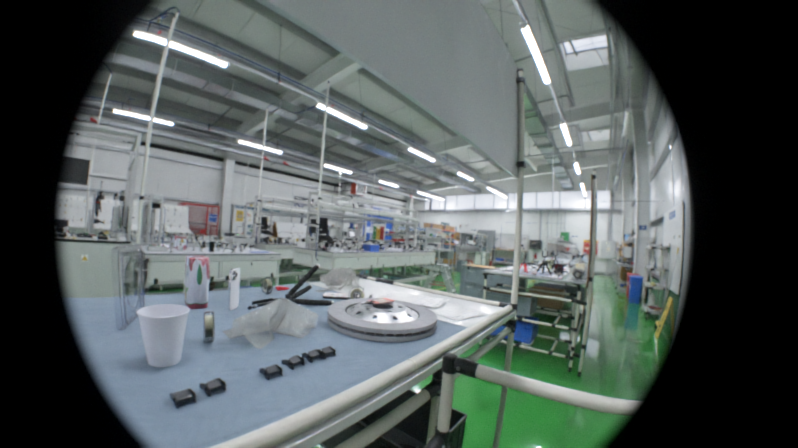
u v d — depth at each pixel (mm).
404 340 764
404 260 6458
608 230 12214
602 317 4577
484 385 2295
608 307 5376
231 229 10568
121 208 2798
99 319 666
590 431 1564
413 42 587
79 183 2570
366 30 474
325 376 549
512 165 1179
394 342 759
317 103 5484
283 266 7031
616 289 7849
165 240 4763
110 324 652
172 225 7073
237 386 476
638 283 5727
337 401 423
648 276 6463
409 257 6610
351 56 457
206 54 3857
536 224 14564
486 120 928
